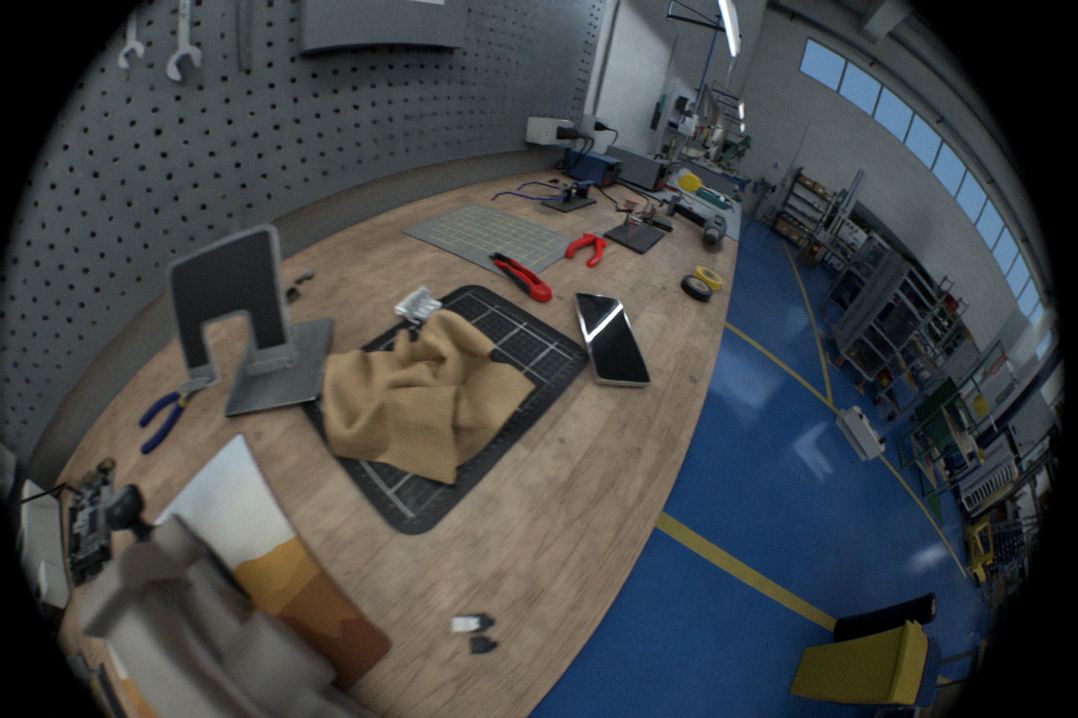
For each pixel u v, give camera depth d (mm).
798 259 4493
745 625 808
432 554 217
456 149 588
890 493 1230
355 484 239
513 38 432
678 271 578
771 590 899
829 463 1381
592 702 647
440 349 276
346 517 221
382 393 255
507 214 623
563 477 276
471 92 493
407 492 244
